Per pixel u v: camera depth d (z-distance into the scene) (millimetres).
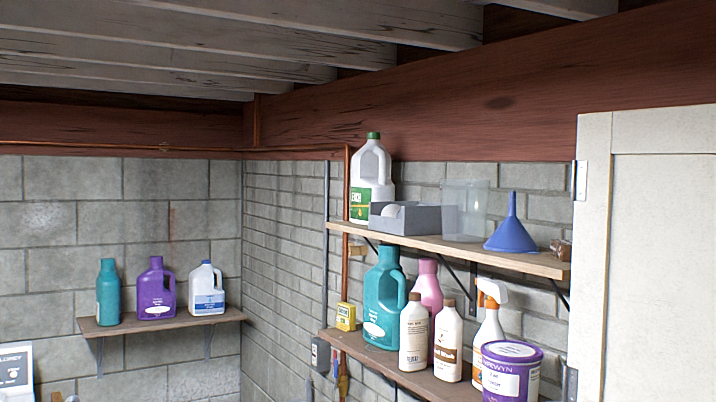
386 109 1855
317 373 2315
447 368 1381
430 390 1329
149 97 2830
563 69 1258
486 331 1322
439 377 1402
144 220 2798
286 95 2530
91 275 2695
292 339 2520
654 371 797
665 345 783
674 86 1048
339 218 2149
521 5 1110
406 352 1439
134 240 2781
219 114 2945
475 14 1540
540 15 1389
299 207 2434
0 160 2489
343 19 1347
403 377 1408
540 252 1228
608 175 846
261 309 2822
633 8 1181
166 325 2582
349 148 1916
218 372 3028
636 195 817
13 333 2553
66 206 2625
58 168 2600
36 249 2579
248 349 2988
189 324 2632
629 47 1123
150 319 2640
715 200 725
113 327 2518
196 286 2713
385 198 1689
